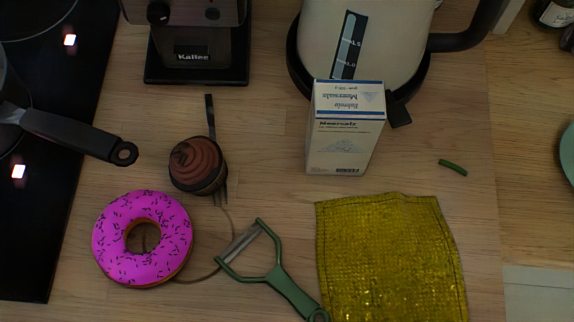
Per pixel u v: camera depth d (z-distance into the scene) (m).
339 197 0.645
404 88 0.691
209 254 0.614
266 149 0.668
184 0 0.555
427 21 0.594
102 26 0.729
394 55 0.605
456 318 0.589
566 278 0.797
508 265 0.697
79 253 0.611
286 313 0.589
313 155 0.606
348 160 0.616
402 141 0.676
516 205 0.710
